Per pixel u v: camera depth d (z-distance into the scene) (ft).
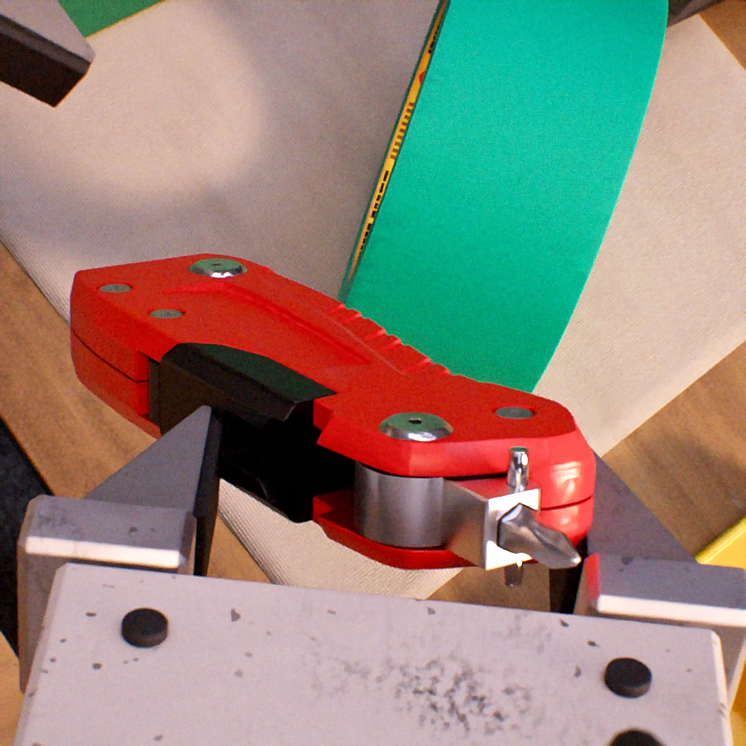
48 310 1.803
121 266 1.202
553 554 0.884
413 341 1.583
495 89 1.497
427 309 1.550
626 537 0.972
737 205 1.897
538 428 0.948
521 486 0.917
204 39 1.867
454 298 1.538
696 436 1.851
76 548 0.914
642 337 1.861
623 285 1.869
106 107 1.843
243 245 1.834
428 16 1.897
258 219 1.840
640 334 1.862
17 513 4.634
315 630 0.867
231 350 1.051
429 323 1.561
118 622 0.860
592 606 0.919
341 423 0.952
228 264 1.201
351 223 1.850
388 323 1.572
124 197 1.829
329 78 1.874
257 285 1.170
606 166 1.499
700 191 1.895
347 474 1.013
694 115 1.909
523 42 1.511
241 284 1.171
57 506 0.932
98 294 1.146
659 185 1.892
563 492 0.938
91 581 0.879
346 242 1.846
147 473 0.979
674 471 1.842
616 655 0.872
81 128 1.837
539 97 1.500
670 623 0.919
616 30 1.536
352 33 1.885
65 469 1.778
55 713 0.816
